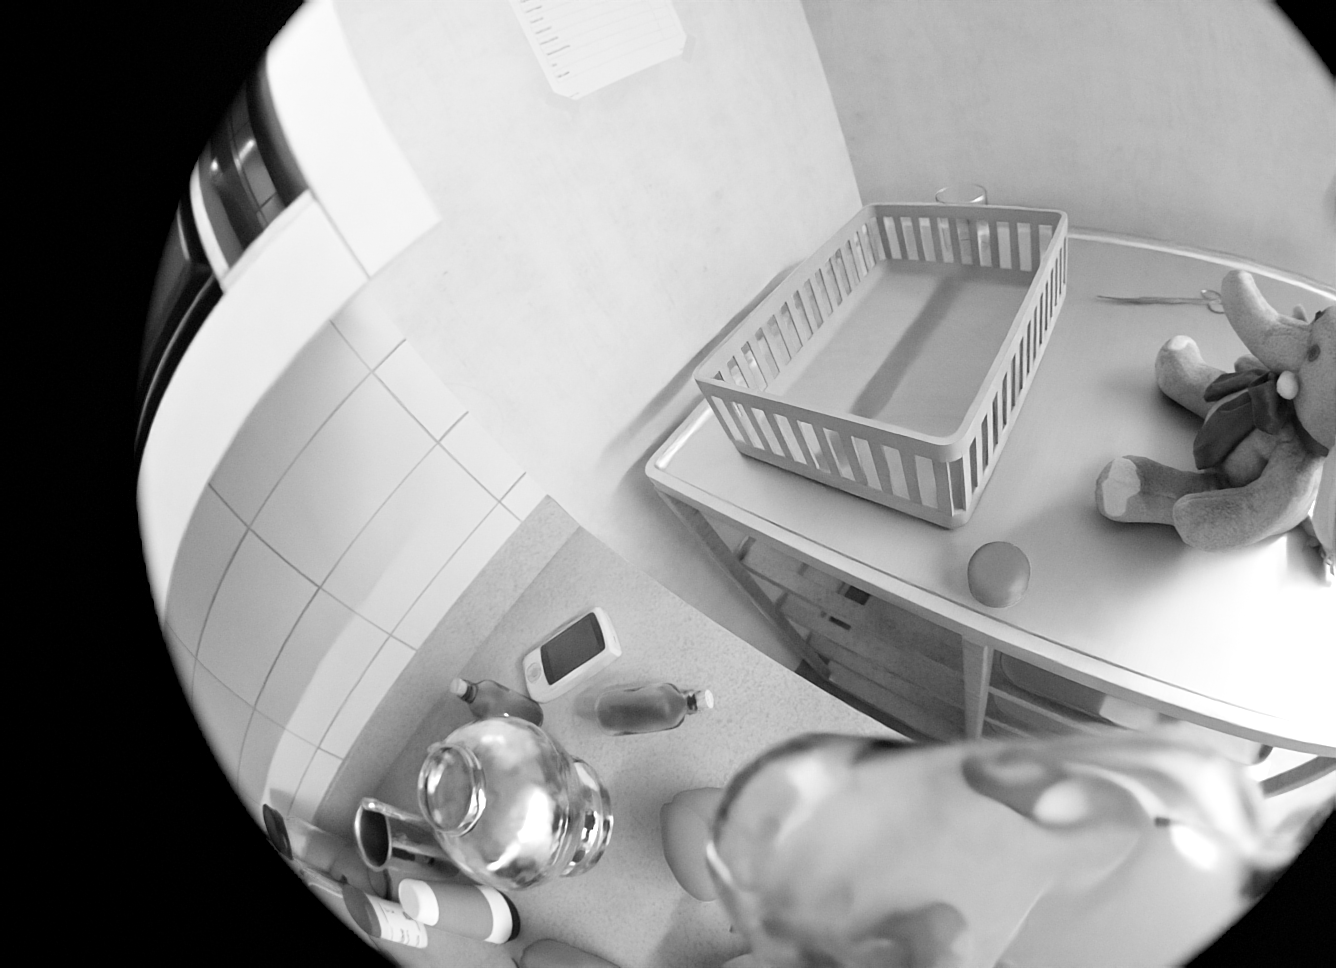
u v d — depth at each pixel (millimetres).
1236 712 202
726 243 660
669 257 594
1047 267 407
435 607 447
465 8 292
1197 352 363
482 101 356
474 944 231
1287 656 211
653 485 672
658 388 637
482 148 376
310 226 53
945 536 384
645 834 310
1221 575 275
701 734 360
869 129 752
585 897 275
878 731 324
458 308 411
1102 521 343
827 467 469
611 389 581
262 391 53
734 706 370
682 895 269
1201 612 266
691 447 556
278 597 295
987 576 322
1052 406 433
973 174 711
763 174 675
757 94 618
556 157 440
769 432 527
